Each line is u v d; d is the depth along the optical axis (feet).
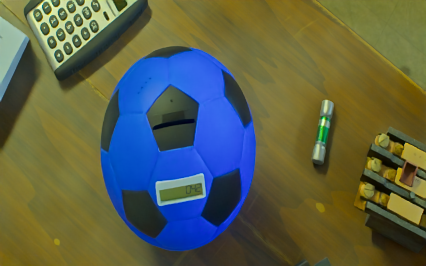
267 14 3.165
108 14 3.127
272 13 3.166
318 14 3.162
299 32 3.148
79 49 3.092
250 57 3.130
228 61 3.127
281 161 3.042
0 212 3.018
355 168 3.032
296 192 3.017
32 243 2.992
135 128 2.499
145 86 2.531
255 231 2.989
